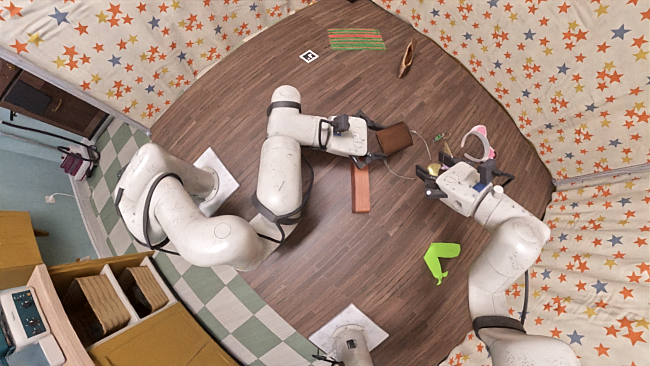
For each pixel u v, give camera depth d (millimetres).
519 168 650
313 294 591
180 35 512
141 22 366
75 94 330
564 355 82
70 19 223
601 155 398
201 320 1244
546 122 535
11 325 282
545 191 633
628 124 280
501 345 128
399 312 577
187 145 668
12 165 753
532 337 109
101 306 651
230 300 1277
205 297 1277
